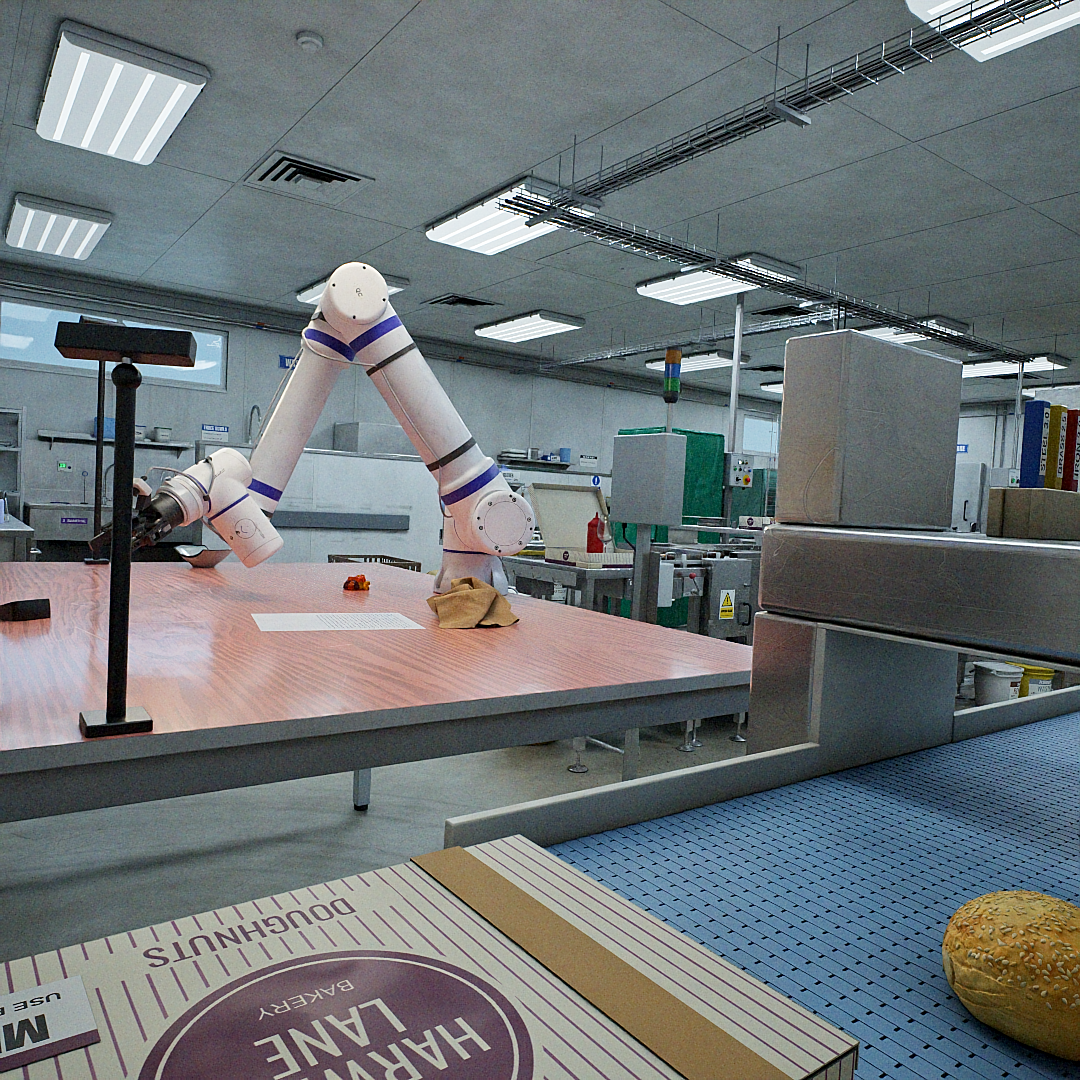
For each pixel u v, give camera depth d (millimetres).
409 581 2387
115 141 4301
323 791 3114
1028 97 3546
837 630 797
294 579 2279
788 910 529
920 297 6787
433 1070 271
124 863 2443
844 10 3002
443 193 5027
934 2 2797
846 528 805
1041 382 10429
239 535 1772
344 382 9150
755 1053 286
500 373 10346
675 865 588
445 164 4588
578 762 3518
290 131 4263
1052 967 395
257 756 883
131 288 7815
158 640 1296
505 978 325
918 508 906
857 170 4381
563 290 7165
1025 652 663
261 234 6032
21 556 3616
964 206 4798
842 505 823
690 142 3531
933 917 530
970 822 703
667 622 6523
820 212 5012
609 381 11404
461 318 8495
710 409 12626
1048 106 3613
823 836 655
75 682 1002
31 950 1970
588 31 3226
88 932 2062
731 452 6807
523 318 8133
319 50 3470
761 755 764
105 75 3605
